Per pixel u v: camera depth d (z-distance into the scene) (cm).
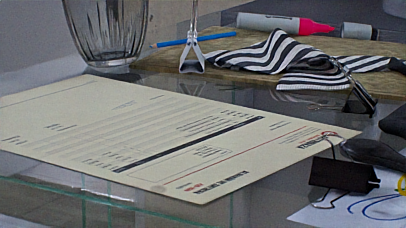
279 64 101.0
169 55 107.8
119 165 75.4
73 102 91.5
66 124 85.2
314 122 86.4
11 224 73.4
